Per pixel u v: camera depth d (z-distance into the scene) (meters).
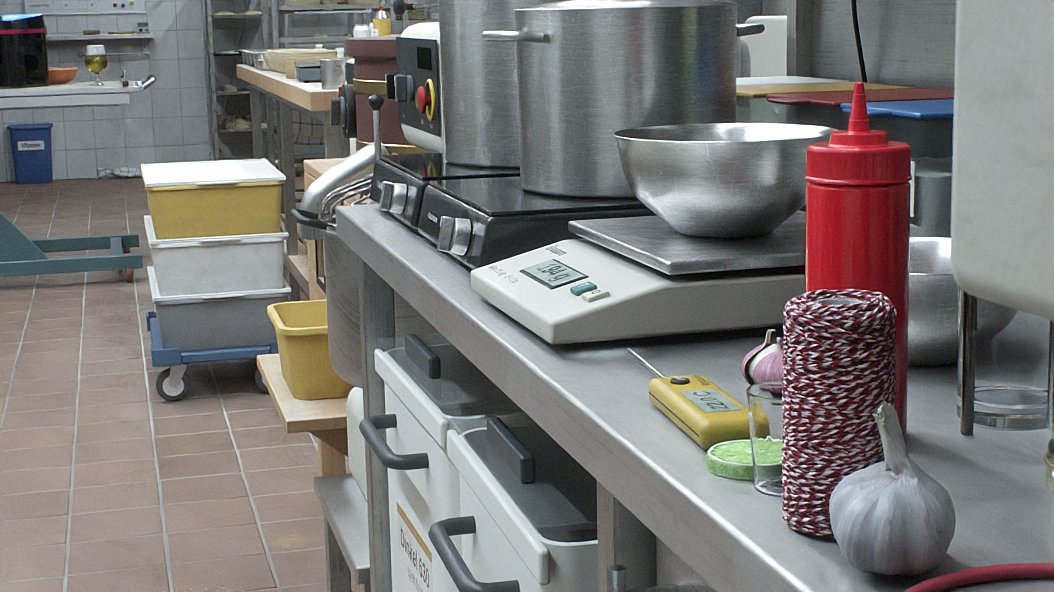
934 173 1.429
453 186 1.606
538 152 1.509
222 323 4.581
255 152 6.948
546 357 1.108
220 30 11.096
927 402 0.962
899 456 0.663
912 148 1.851
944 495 0.669
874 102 1.524
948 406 0.951
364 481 2.317
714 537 0.759
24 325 5.809
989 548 0.705
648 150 1.198
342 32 11.322
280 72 5.835
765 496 0.786
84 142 10.975
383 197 1.752
